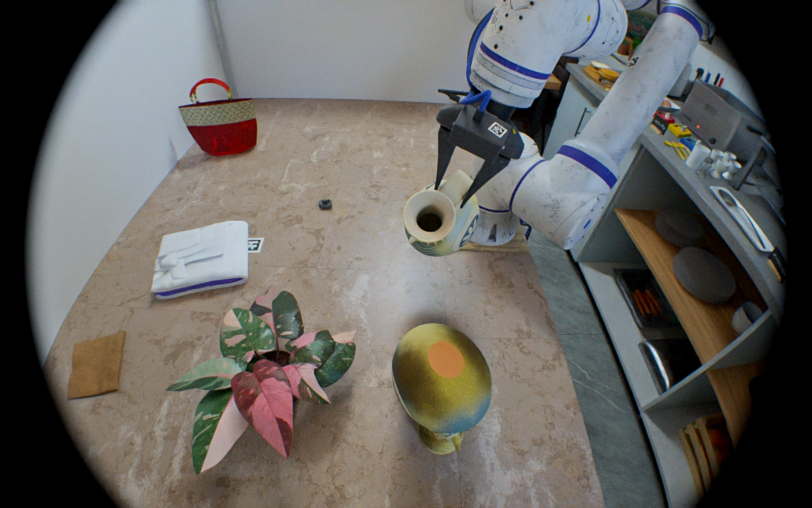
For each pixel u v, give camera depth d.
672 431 1.215
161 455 0.573
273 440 0.446
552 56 0.373
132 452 0.567
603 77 1.582
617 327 1.559
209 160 1.259
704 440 1.060
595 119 0.737
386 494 0.566
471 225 0.698
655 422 1.244
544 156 2.278
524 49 0.365
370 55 1.534
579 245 1.821
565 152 0.754
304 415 0.653
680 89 1.581
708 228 1.507
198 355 0.722
